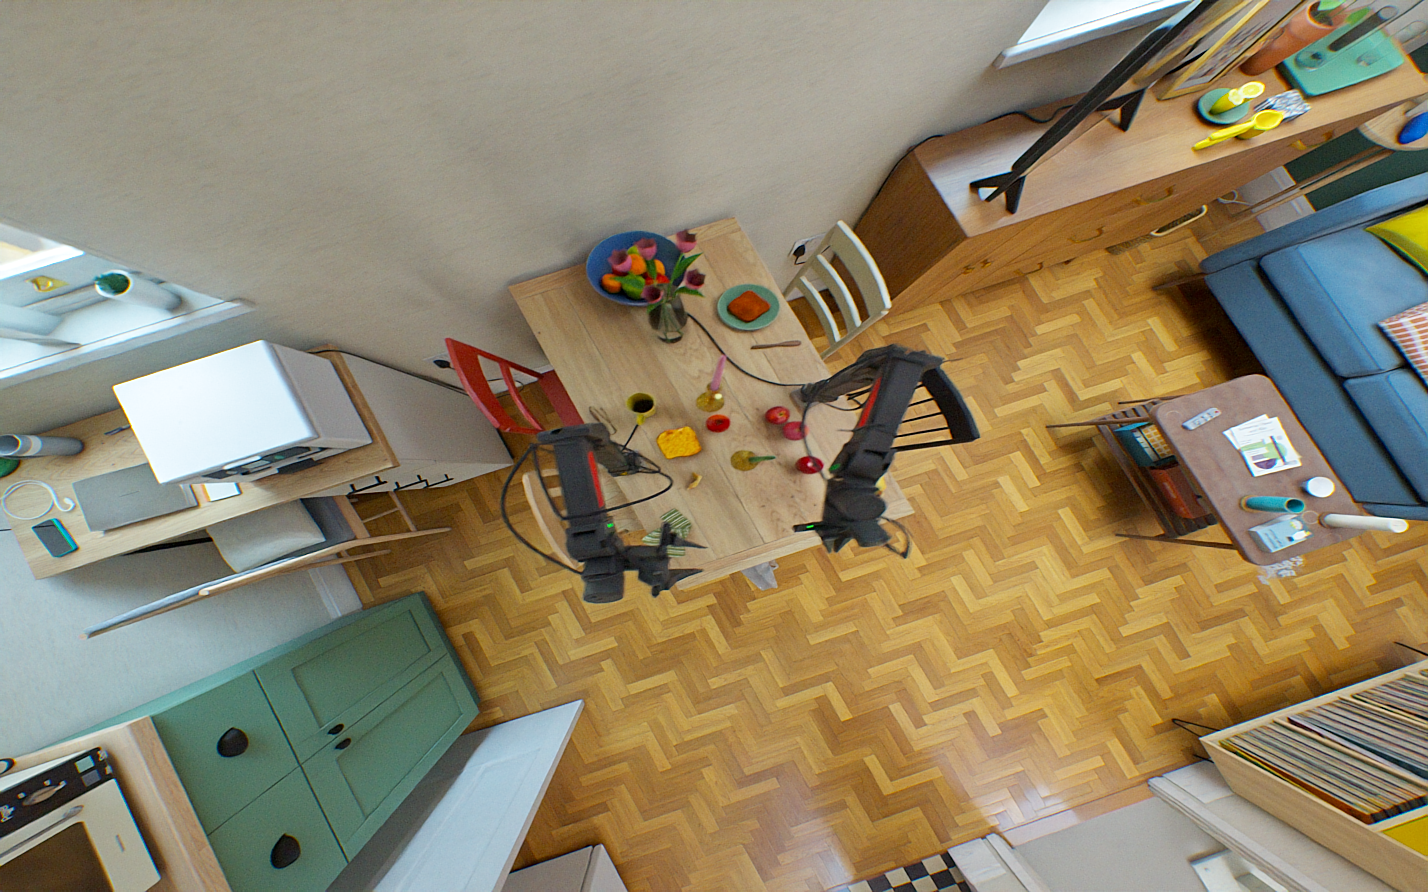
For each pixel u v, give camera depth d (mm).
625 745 1598
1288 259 1317
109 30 374
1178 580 1637
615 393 930
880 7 587
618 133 655
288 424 775
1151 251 1726
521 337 1268
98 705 921
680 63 575
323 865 896
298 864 861
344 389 928
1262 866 1269
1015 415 1681
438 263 820
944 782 1588
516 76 523
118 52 390
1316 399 1432
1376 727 1340
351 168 572
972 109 878
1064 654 1619
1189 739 1597
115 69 400
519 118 579
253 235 626
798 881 1565
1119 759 1593
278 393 779
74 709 889
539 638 1625
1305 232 1267
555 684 1613
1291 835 1306
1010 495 1660
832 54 638
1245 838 1326
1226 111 911
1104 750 1595
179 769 781
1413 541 1646
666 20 514
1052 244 1206
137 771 735
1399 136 1210
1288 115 894
